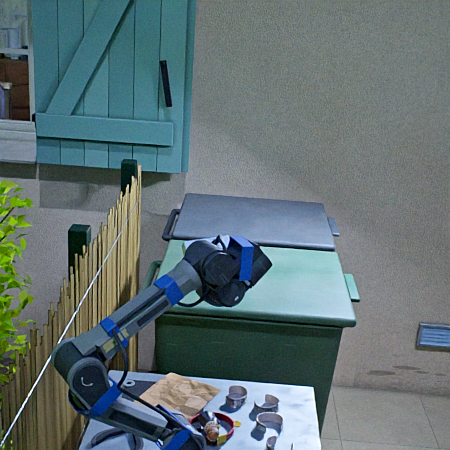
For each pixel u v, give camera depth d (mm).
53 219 2979
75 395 1148
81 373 1054
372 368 3128
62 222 2981
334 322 1800
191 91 2693
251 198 2751
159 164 2766
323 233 2410
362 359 3115
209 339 1859
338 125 2773
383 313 3034
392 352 3095
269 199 2753
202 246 1163
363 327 3063
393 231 2907
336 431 2843
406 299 3006
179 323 1845
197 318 1836
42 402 1330
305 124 2780
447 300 2996
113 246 1938
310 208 2674
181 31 2590
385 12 2621
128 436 1476
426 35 2640
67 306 1467
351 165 2824
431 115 2739
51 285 3084
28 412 1225
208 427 1466
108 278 1890
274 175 2857
